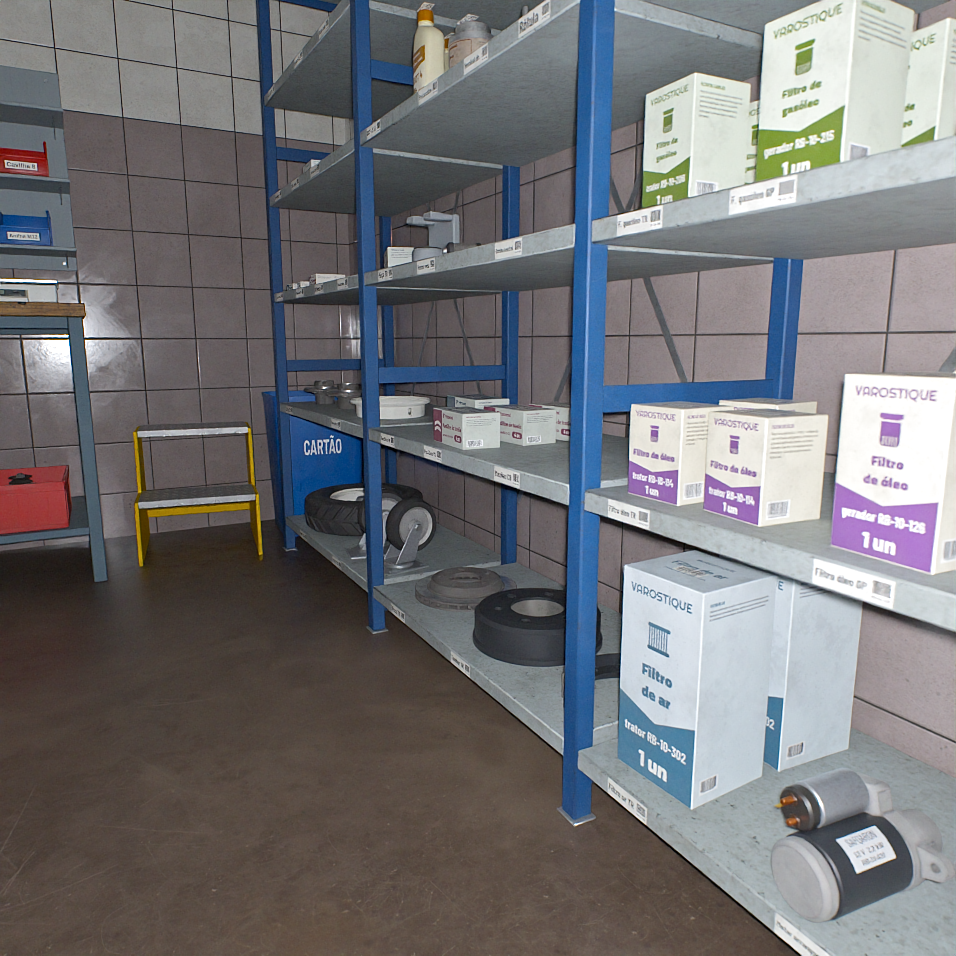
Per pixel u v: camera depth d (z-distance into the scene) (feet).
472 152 5.875
